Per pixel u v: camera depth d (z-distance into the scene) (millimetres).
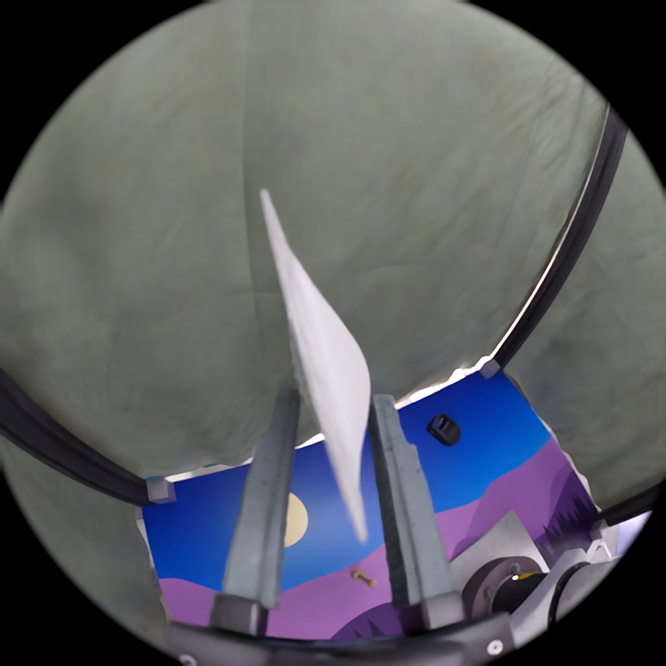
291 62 82
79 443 178
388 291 270
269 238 163
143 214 110
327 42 76
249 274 181
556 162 208
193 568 249
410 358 393
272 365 259
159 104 73
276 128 111
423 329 346
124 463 281
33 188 55
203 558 267
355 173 156
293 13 56
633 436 256
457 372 1648
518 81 112
